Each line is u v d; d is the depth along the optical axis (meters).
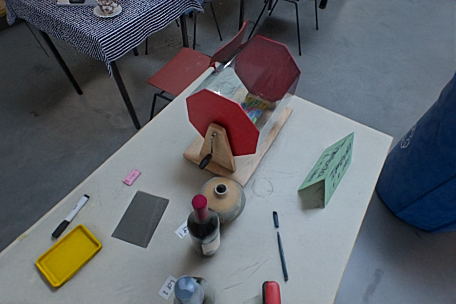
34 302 0.659
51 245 0.734
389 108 2.097
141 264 0.709
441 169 1.214
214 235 0.585
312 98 2.147
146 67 2.329
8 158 1.757
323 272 0.708
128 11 1.447
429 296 1.347
